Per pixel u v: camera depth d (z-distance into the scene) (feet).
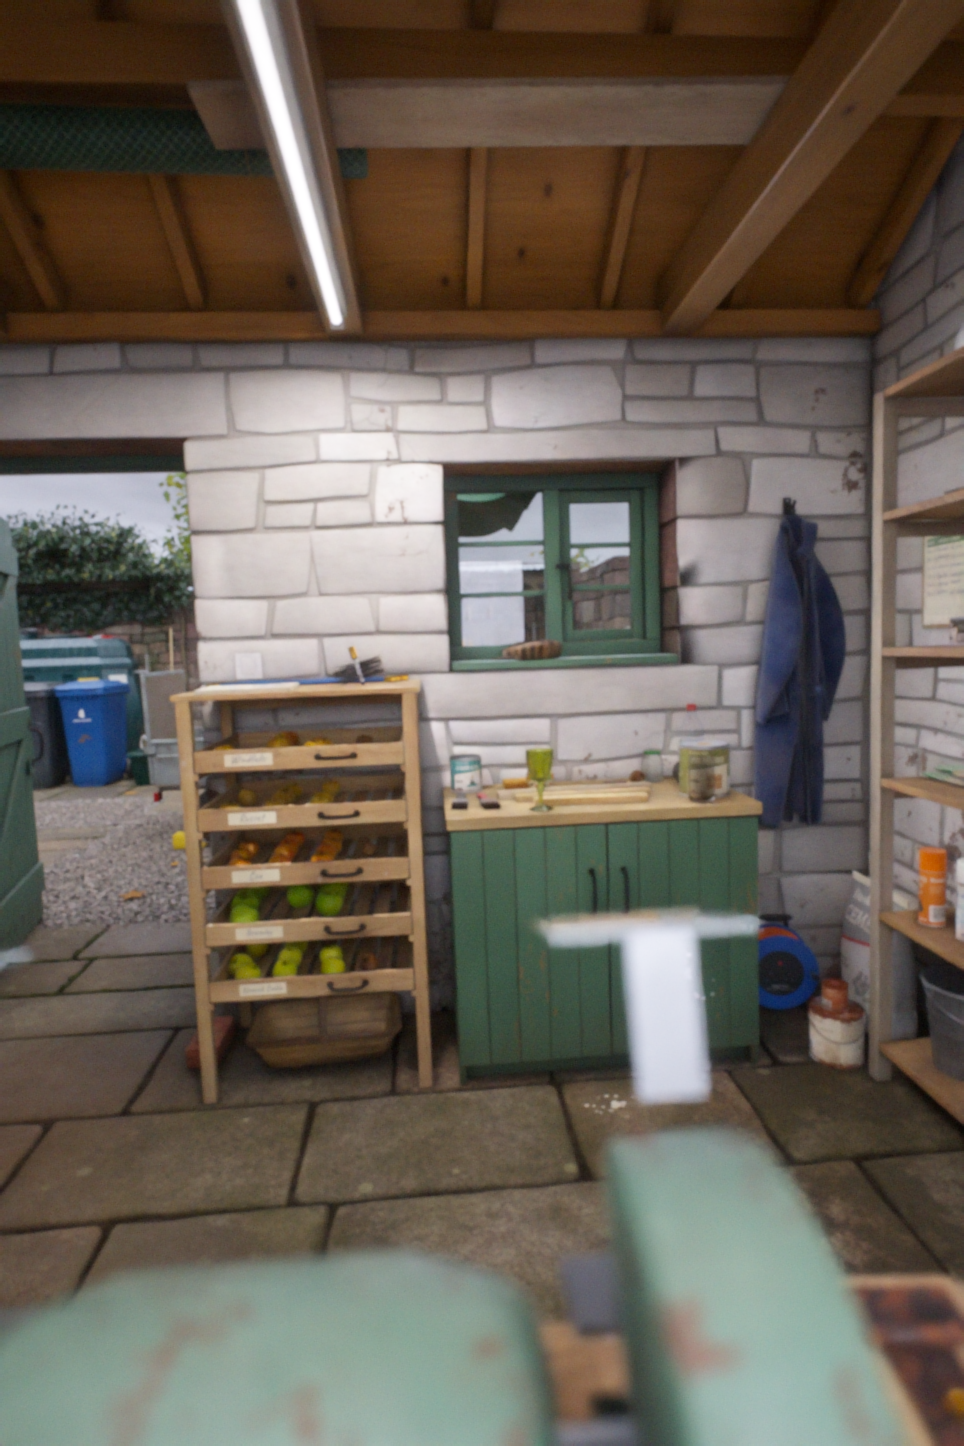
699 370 8.844
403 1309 0.800
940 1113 6.896
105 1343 0.771
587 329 8.523
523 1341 0.806
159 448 8.873
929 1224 5.620
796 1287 0.709
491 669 8.919
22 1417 0.713
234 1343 0.768
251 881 7.278
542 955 7.491
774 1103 7.127
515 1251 5.494
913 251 8.144
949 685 7.886
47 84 5.993
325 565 8.714
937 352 7.872
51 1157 6.720
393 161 7.354
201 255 8.042
